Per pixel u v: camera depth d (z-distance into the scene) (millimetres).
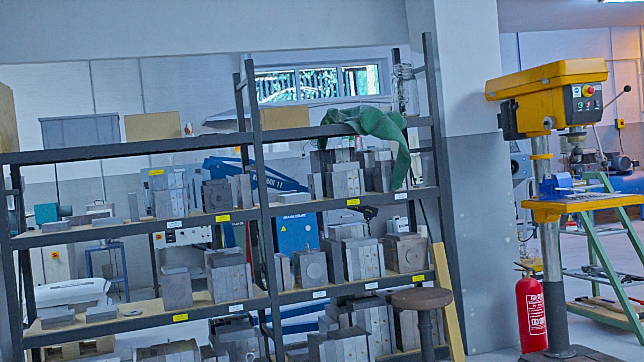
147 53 3833
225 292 3492
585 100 3162
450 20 3849
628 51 9295
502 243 3952
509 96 3589
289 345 3966
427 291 3558
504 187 3955
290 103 7870
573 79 3139
